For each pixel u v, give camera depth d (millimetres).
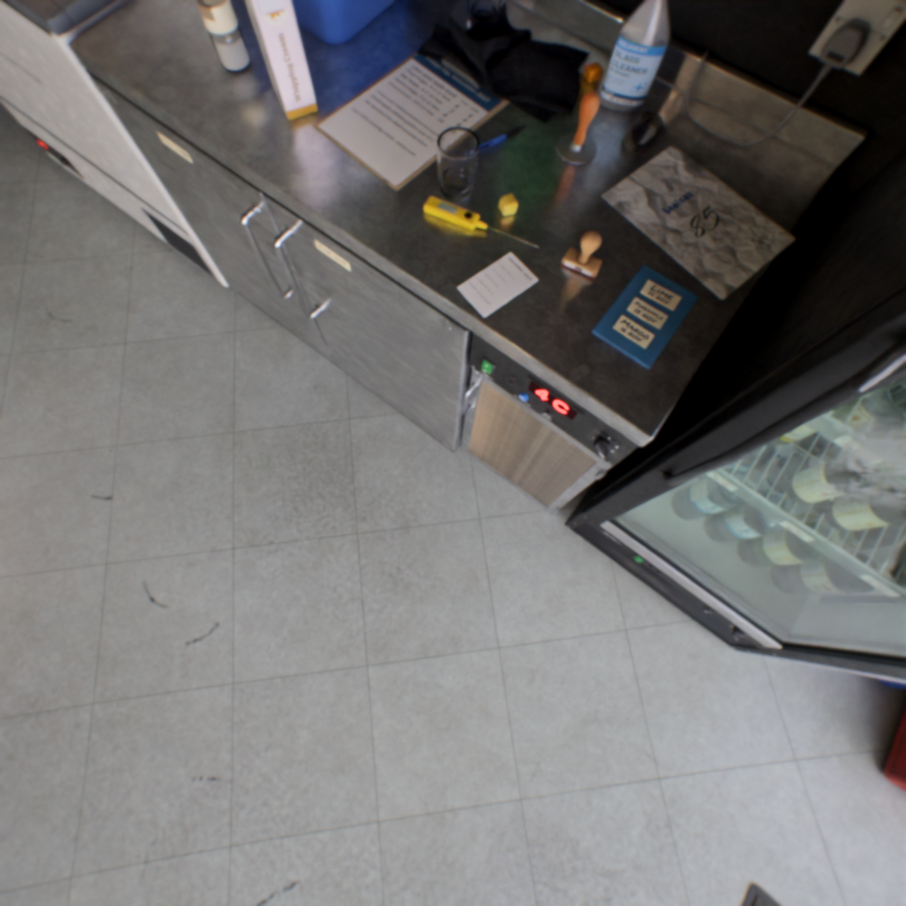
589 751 1405
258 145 923
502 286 828
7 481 1635
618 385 775
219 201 1132
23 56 1234
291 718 1424
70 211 1981
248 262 1358
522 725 1424
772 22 845
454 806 1360
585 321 810
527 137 936
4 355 1779
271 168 906
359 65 991
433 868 1317
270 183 897
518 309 816
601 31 986
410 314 953
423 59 992
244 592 1532
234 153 916
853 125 869
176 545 1575
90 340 1802
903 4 726
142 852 1325
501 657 1481
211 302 1857
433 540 1588
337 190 891
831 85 859
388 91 964
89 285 1875
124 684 1449
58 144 1711
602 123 949
